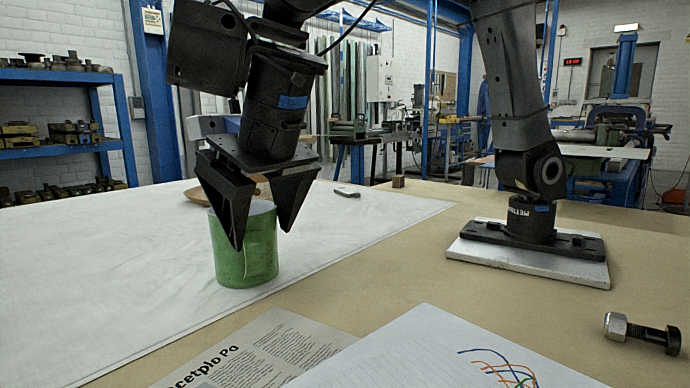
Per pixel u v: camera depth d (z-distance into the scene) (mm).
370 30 5383
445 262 496
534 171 468
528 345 321
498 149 513
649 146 2645
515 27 416
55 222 694
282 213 446
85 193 2378
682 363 294
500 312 373
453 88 7687
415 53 6421
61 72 2210
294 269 478
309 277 457
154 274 468
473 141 8311
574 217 1355
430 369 290
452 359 302
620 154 1221
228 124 398
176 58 292
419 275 458
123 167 3159
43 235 621
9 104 2545
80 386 278
